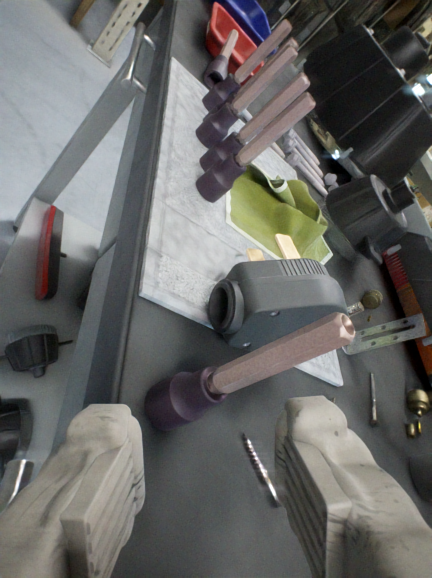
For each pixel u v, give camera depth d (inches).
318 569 3.37
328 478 3.50
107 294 8.81
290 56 11.14
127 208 10.41
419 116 21.39
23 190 48.11
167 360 7.80
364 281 19.43
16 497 3.44
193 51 17.20
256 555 7.15
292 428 4.14
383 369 15.80
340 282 16.93
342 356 13.63
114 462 3.81
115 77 31.60
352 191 17.49
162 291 8.40
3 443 25.09
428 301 18.93
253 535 7.31
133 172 11.45
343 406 12.04
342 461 3.88
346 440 4.11
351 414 12.16
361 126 22.76
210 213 11.40
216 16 20.67
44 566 2.86
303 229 13.93
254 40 23.38
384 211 16.65
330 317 5.01
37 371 30.25
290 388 10.43
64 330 35.48
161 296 8.30
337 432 4.11
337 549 3.24
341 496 3.27
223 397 6.37
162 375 7.53
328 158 26.40
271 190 14.64
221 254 10.79
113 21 70.43
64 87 63.36
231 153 10.95
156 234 9.15
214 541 6.67
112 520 3.65
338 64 26.87
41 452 29.46
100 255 14.72
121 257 9.15
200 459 7.25
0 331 31.42
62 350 34.45
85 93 66.71
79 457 3.96
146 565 5.69
